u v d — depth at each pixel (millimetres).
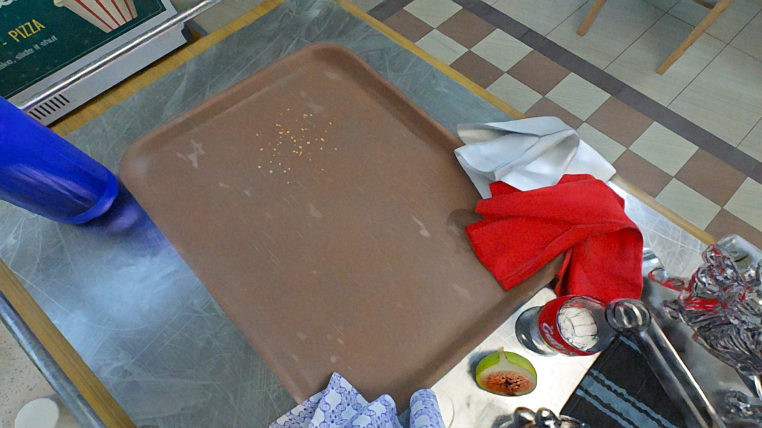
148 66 1818
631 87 1778
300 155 490
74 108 1663
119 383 393
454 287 427
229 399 388
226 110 513
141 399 388
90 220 460
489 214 451
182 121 490
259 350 385
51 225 458
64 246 448
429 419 297
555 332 314
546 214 423
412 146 495
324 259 439
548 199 424
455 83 538
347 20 582
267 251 442
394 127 506
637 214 464
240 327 393
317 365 397
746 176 1606
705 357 377
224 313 420
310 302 421
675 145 1661
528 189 440
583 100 1750
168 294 427
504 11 1957
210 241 447
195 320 417
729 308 305
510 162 438
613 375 393
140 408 385
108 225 458
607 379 392
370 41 567
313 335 408
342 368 396
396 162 486
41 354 336
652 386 389
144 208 442
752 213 1543
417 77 542
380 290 426
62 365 401
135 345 407
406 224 455
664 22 1933
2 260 443
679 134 1682
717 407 360
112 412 385
